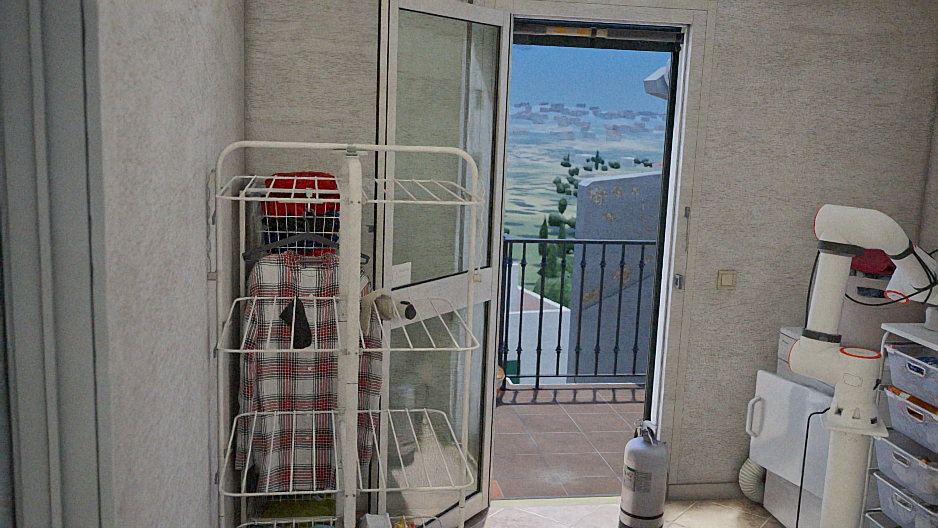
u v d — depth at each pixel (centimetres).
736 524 395.6
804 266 408.2
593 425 512.4
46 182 118.6
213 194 251.5
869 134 401.7
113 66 126.6
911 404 307.7
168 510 178.5
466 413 258.0
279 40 354.6
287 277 304.8
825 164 400.9
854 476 273.3
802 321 413.0
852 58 393.9
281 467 315.8
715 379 411.3
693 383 409.9
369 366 317.1
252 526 278.9
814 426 357.5
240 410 306.6
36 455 125.9
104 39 121.1
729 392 413.6
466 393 256.9
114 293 128.6
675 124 404.4
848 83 395.7
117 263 130.3
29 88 117.2
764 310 409.0
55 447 125.0
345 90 362.1
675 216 395.9
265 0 351.1
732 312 406.6
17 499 127.6
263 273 302.0
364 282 314.5
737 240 400.7
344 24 357.4
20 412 124.5
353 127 365.2
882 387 325.5
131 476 141.8
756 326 409.8
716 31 382.0
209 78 239.6
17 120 117.7
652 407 428.6
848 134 400.1
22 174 119.0
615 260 636.4
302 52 356.8
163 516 172.6
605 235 631.9
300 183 317.7
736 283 404.4
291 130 361.5
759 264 404.5
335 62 359.5
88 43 117.4
